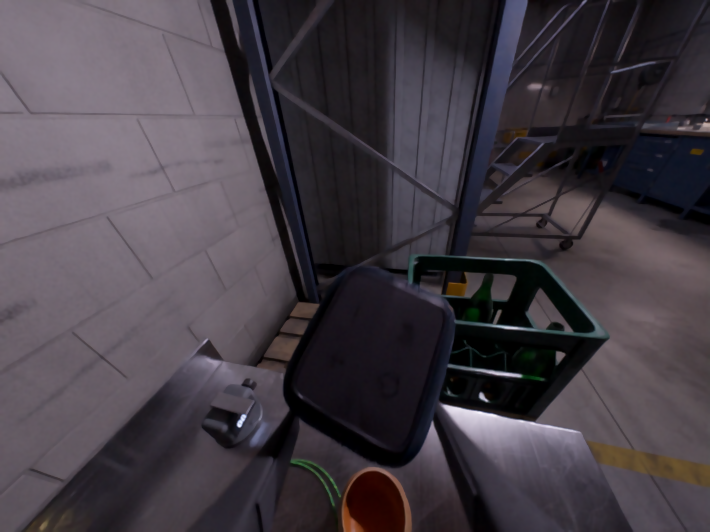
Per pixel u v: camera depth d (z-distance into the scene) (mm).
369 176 1544
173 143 785
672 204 2764
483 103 861
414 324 109
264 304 1357
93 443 634
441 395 667
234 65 1014
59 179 539
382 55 1181
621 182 3467
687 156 2646
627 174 3378
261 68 953
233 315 1118
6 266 476
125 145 656
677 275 1826
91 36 573
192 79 833
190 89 829
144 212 715
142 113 690
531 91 4855
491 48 825
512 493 73
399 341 106
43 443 544
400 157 1434
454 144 1330
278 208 1426
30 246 505
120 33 627
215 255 988
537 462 321
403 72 1200
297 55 1261
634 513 784
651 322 1455
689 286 1711
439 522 280
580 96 4731
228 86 991
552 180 4473
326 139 1467
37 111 500
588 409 1062
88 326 607
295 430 115
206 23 870
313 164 1582
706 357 1236
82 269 588
